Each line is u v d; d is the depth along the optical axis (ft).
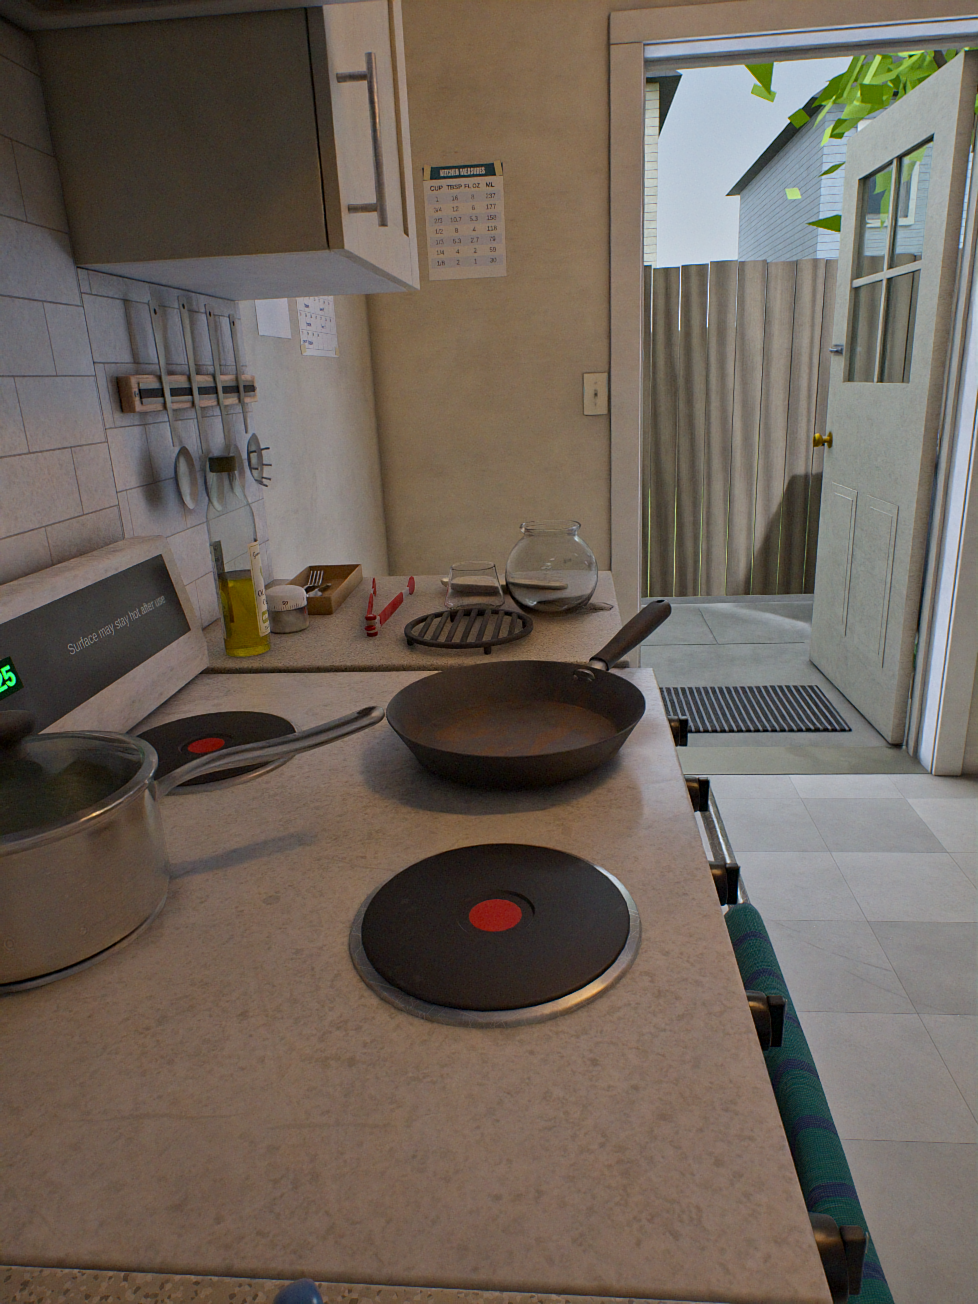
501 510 8.348
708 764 9.234
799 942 6.348
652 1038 1.535
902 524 8.995
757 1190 1.243
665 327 14.208
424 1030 1.578
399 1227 1.213
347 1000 1.664
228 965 1.781
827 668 11.525
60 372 3.058
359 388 7.523
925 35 7.099
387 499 8.406
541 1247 1.176
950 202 7.809
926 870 7.167
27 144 2.892
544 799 2.417
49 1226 1.238
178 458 3.788
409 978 1.678
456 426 8.134
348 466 7.109
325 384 6.481
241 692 3.378
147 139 3.018
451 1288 1.135
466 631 3.771
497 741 2.711
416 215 7.594
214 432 4.371
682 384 14.464
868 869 7.219
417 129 7.383
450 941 1.783
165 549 3.412
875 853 7.448
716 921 1.851
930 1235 4.187
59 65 2.968
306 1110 1.416
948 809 8.116
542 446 8.127
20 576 2.818
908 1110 4.888
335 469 6.716
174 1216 1.244
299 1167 1.313
